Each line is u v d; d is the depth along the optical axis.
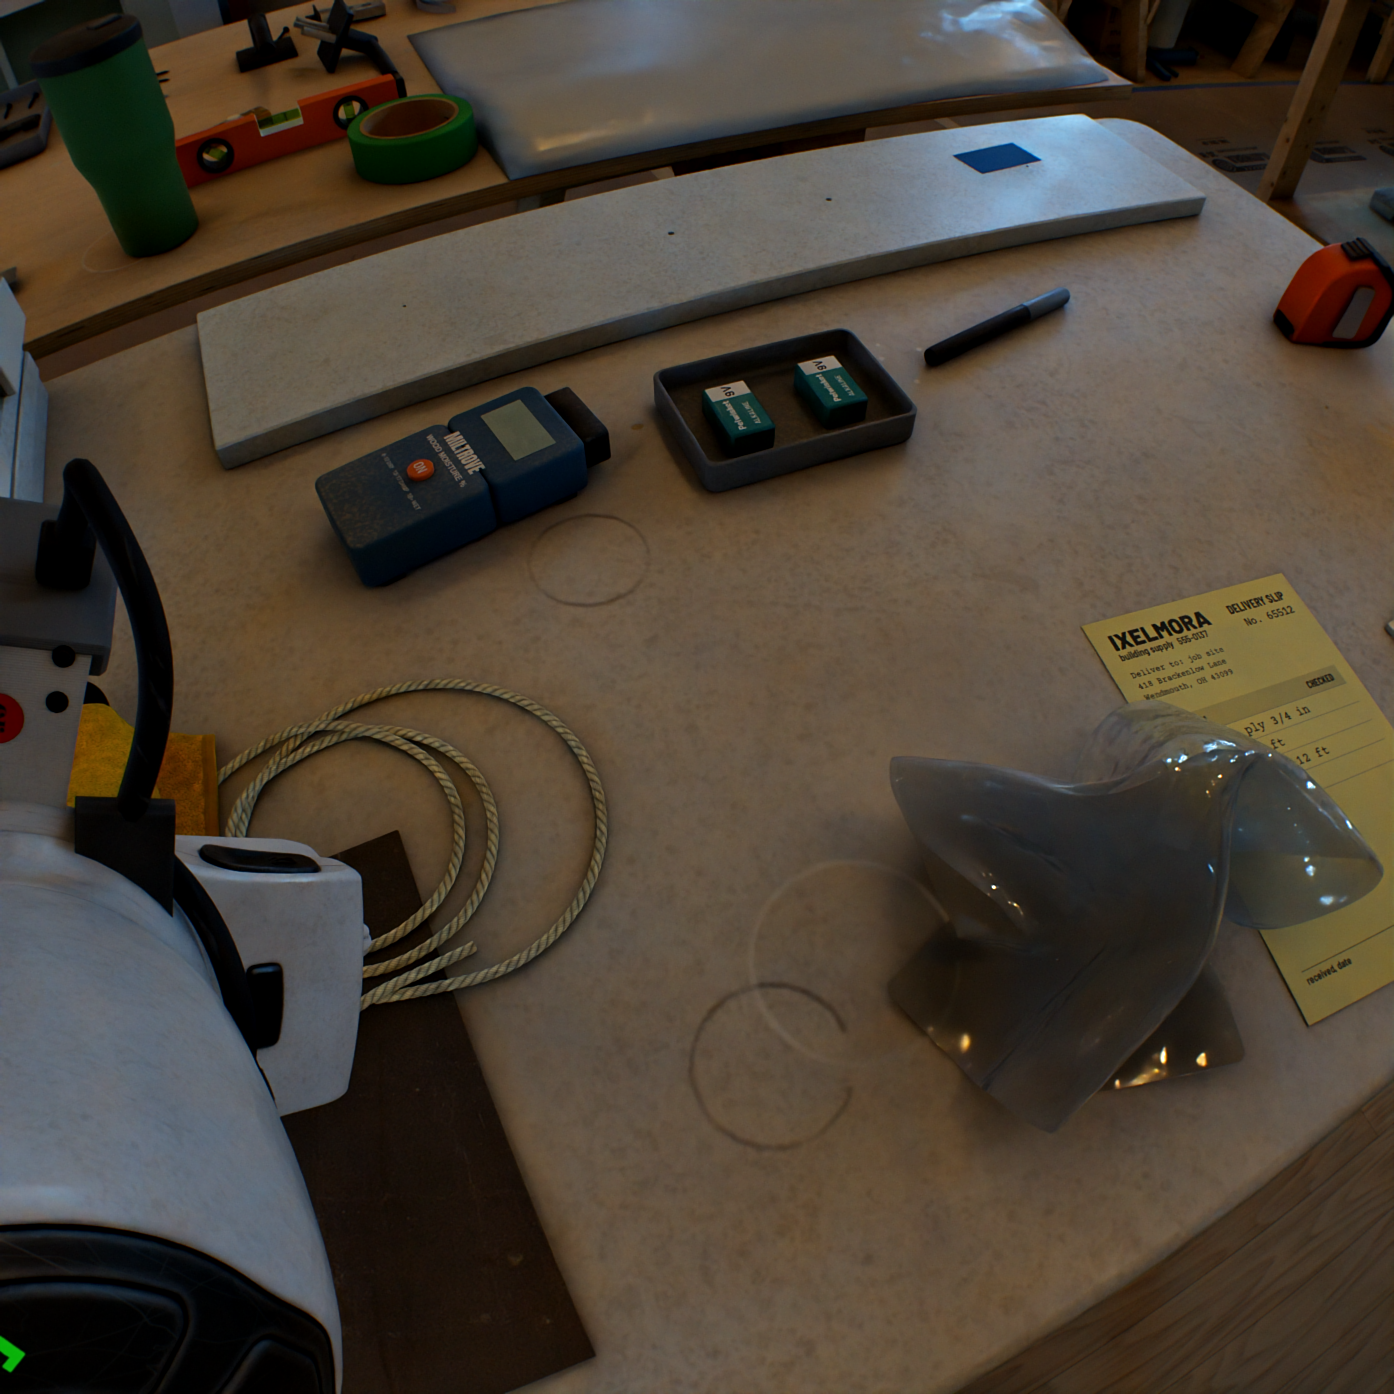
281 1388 0.079
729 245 0.608
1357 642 0.450
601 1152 0.326
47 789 0.190
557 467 0.474
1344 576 0.475
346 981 0.228
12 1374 0.057
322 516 0.498
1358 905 0.370
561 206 0.642
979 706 0.429
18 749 0.183
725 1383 0.283
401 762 0.414
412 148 0.648
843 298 0.604
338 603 0.464
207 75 0.859
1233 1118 0.325
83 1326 0.063
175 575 0.477
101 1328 0.064
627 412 0.539
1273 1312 0.885
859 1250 0.306
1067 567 0.475
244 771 0.411
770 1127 0.331
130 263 0.632
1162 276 0.635
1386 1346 0.847
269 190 0.683
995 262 0.635
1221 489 0.510
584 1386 0.282
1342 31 1.358
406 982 0.350
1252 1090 0.331
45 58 0.485
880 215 0.634
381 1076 0.337
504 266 0.597
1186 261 0.650
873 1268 0.303
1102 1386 0.858
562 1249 0.307
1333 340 0.592
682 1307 0.297
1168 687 0.433
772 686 0.435
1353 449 0.535
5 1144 0.068
